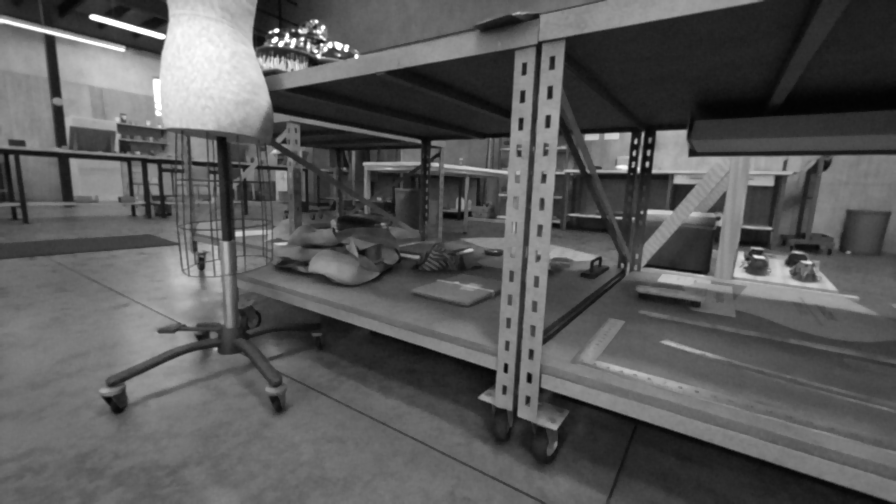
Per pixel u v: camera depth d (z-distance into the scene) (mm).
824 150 1385
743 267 2628
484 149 7374
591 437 970
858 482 547
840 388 740
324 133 2249
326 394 1122
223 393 1107
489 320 1047
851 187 4693
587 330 999
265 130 1100
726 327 1046
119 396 984
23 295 1910
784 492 812
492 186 7367
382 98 1351
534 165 754
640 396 699
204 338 1363
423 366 1317
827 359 873
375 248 1456
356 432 956
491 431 979
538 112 738
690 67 903
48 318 1623
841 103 1186
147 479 784
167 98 904
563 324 1110
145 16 8197
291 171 1833
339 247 1550
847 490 824
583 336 957
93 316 1665
